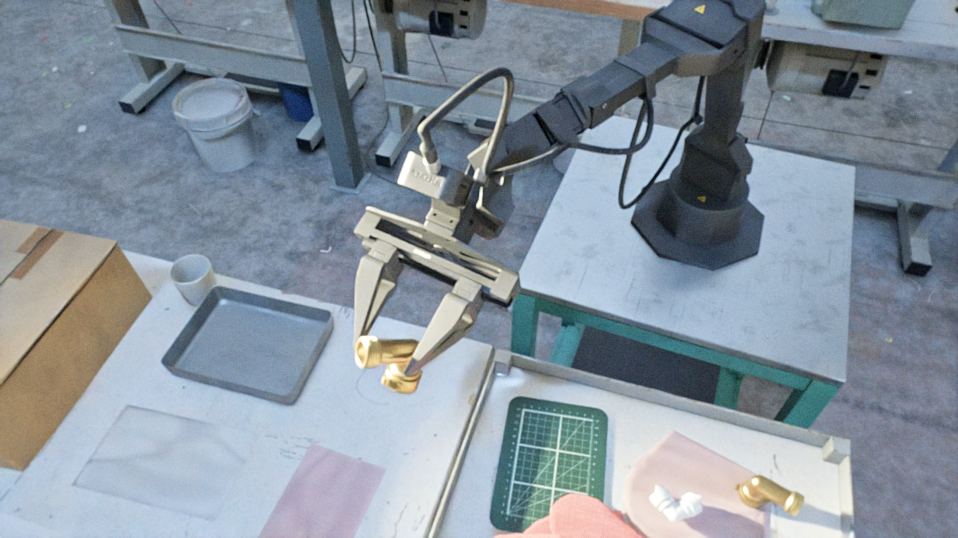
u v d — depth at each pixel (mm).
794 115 2591
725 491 792
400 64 2351
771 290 991
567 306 994
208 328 989
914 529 1549
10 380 802
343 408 901
